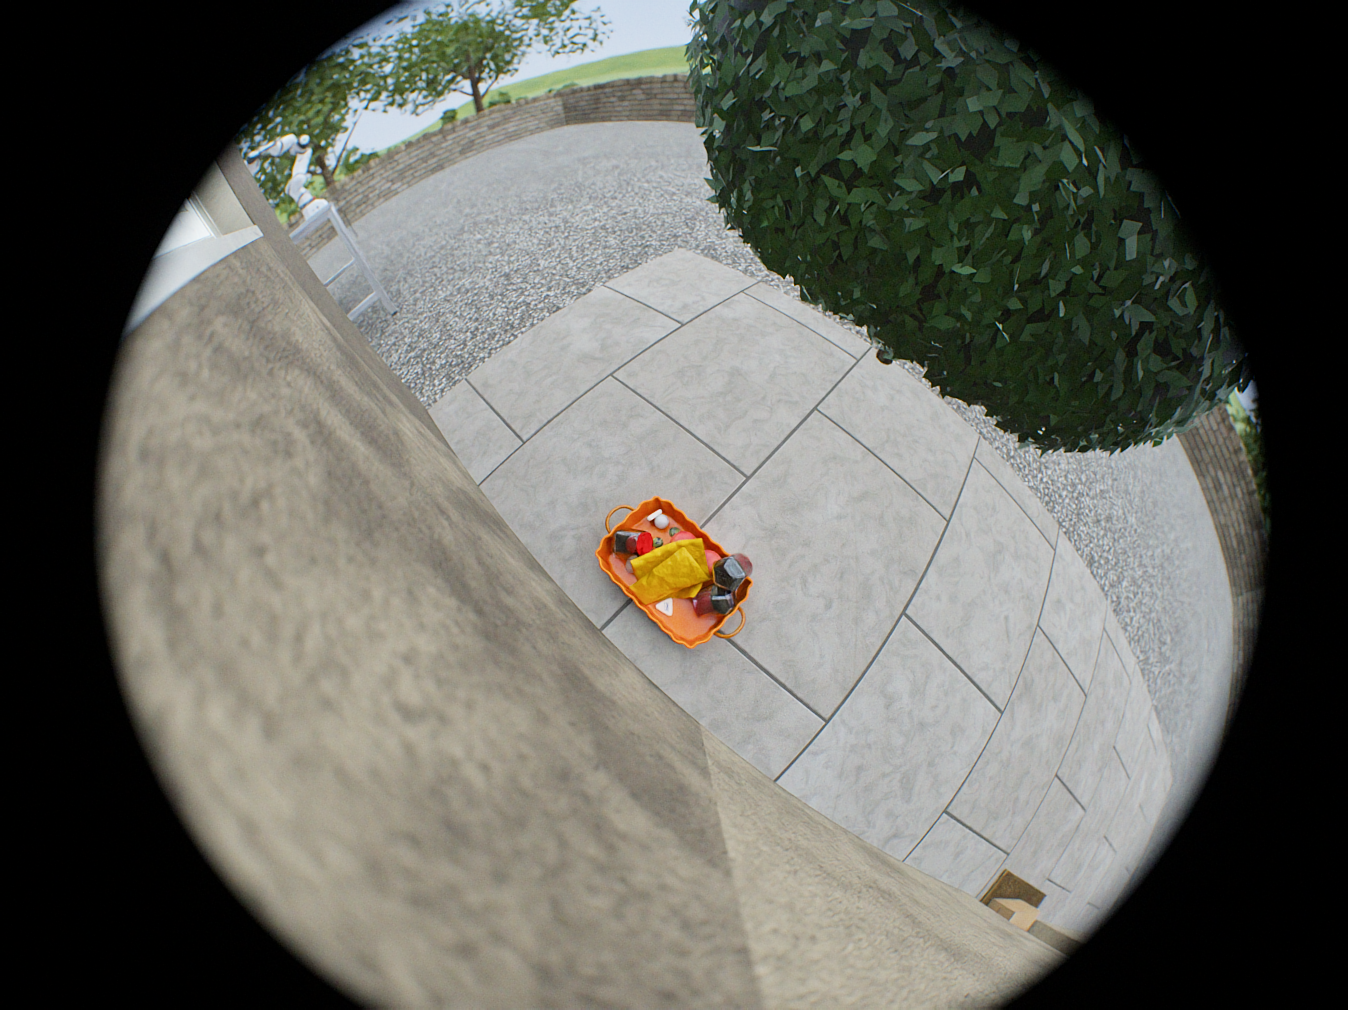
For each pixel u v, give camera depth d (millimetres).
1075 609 778
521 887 74
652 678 783
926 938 125
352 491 212
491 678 220
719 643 813
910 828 581
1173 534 866
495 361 1166
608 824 161
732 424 1037
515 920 55
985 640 778
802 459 995
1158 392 232
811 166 531
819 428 1037
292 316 217
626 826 172
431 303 1411
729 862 196
